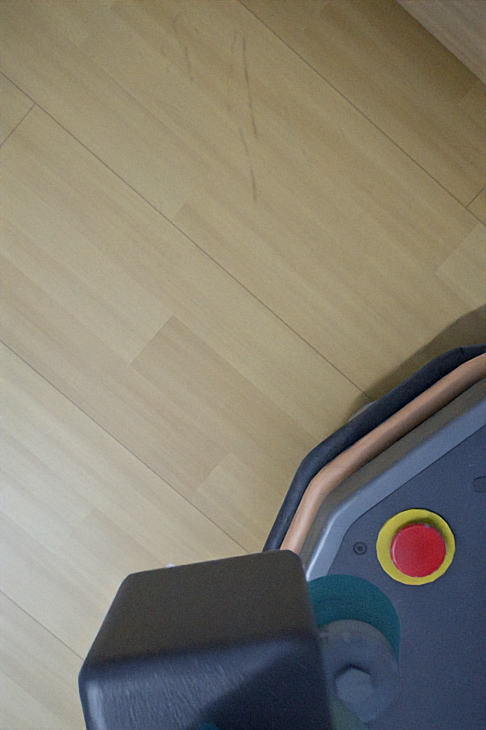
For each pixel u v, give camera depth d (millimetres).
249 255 665
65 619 700
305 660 87
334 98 651
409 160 656
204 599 104
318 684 88
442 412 448
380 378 675
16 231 664
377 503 427
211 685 88
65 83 651
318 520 448
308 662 87
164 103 652
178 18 645
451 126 652
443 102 650
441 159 655
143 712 88
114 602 109
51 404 680
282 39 646
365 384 676
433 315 669
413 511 424
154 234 664
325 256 665
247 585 106
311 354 673
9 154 657
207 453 683
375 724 439
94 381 677
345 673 160
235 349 673
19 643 703
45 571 696
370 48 646
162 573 118
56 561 695
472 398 432
